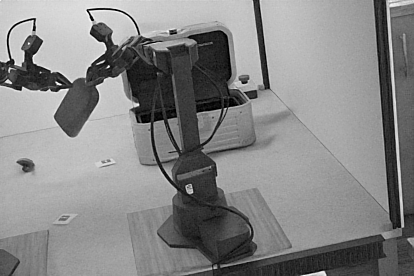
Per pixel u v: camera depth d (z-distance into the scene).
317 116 2.332
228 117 2.354
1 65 2.026
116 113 2.884
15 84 2.044
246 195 2.044
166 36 2.445
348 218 1.863
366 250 1.750
